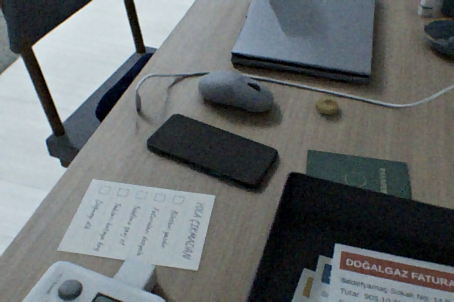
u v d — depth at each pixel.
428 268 0.514
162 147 0.637
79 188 0.590
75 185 0.593
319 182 0.544
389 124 0.705
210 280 0.504
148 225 0.553
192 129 0.665
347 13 0.902
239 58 0.794
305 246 0.537
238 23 0.905
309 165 0.630
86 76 2.053
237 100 0.695
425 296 0.490
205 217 0.564
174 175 0.612
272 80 0.769
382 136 0.685
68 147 1.034
